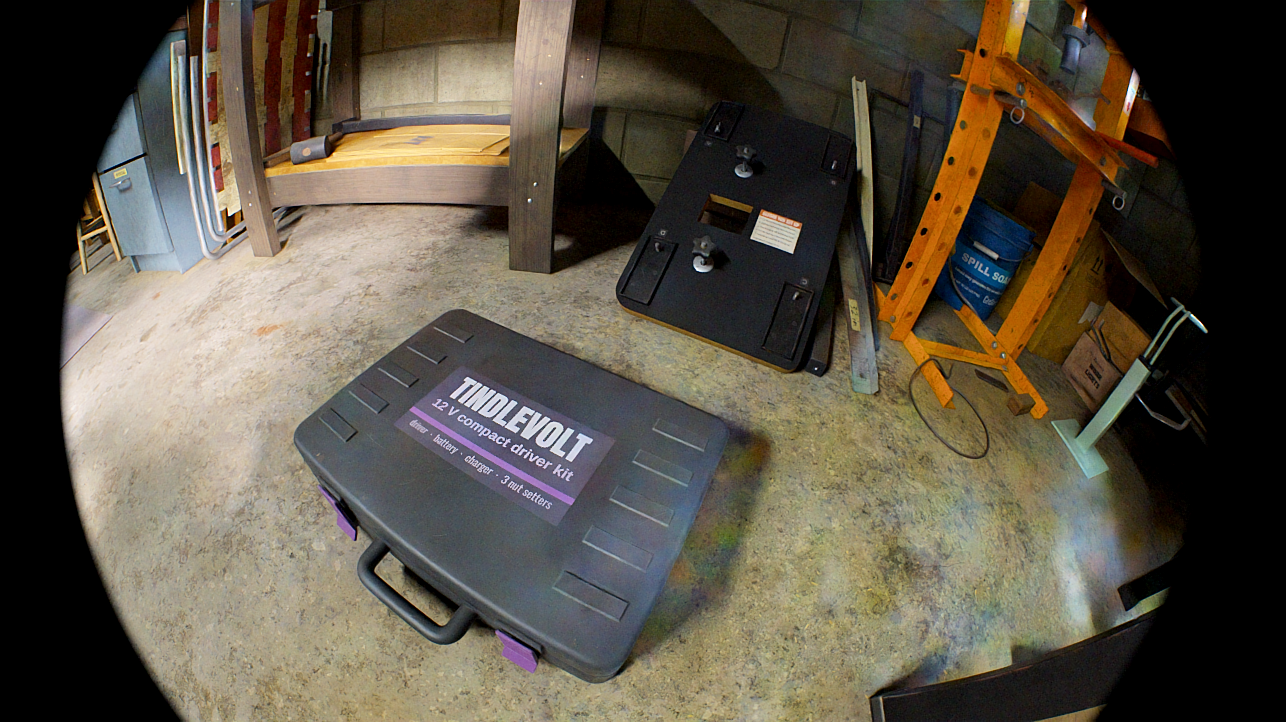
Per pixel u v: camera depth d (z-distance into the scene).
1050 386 0.878
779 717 0.299
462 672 0.301
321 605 0.307
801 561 0.443
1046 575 0.408
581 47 0.904
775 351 0.691
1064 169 0.940
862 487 0.538
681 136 1.115
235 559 0.300
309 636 0.276
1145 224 0.849
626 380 0.475
